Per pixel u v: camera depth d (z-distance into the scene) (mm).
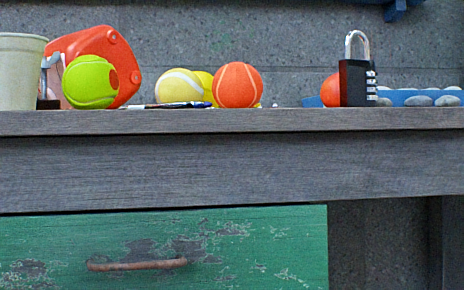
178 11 1286
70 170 772
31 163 762
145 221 789
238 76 856
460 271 1331
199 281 802
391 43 1384
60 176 770
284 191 829
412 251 1390
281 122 796
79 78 775
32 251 760
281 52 1331
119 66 931
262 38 1323
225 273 809
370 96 855
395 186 862
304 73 1341
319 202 884
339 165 845
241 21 1314
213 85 875
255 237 818
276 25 1329
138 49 1268
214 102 1018
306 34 1343
